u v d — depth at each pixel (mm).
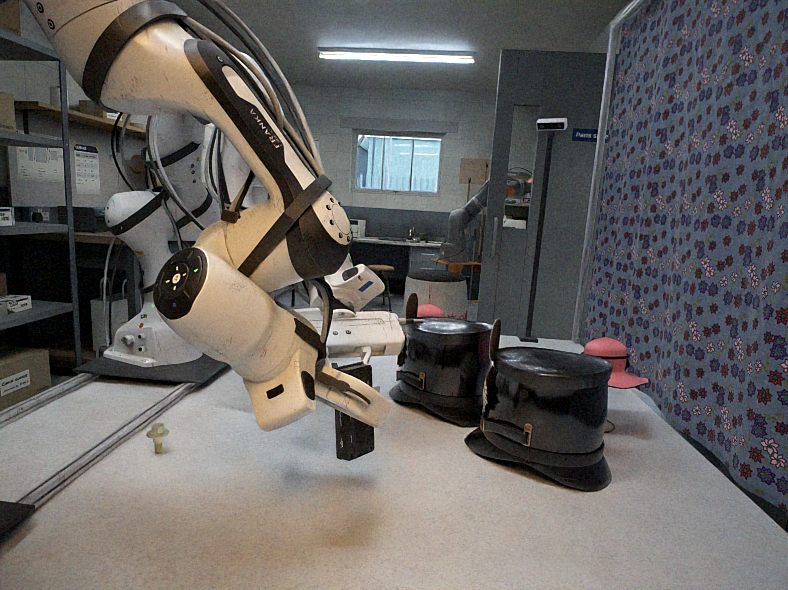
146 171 1078
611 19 3528
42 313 2244
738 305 849
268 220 491
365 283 817
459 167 6132
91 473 706
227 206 828
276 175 472
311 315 784
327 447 832
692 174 1020
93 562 534
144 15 423
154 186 1122
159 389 1032
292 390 512
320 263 498
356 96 6107
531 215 2849
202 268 447
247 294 473
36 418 862
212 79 439
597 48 3868
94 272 3198
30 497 607
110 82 435
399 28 4001
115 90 440
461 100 5985
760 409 754
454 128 6051
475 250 6298
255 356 498
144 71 431
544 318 2949
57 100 2602
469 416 947
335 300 814
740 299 845
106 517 612
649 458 859
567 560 588
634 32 1401
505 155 2803
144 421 863
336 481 730
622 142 1448
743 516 696
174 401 960
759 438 753
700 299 951
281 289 5094
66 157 2306
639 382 912
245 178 858
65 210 2546
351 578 539
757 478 754
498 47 4305
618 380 914
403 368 1021
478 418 951
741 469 782
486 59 4666
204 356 1185
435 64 4934
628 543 625
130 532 588
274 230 480
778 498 723
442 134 6197
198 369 1092
